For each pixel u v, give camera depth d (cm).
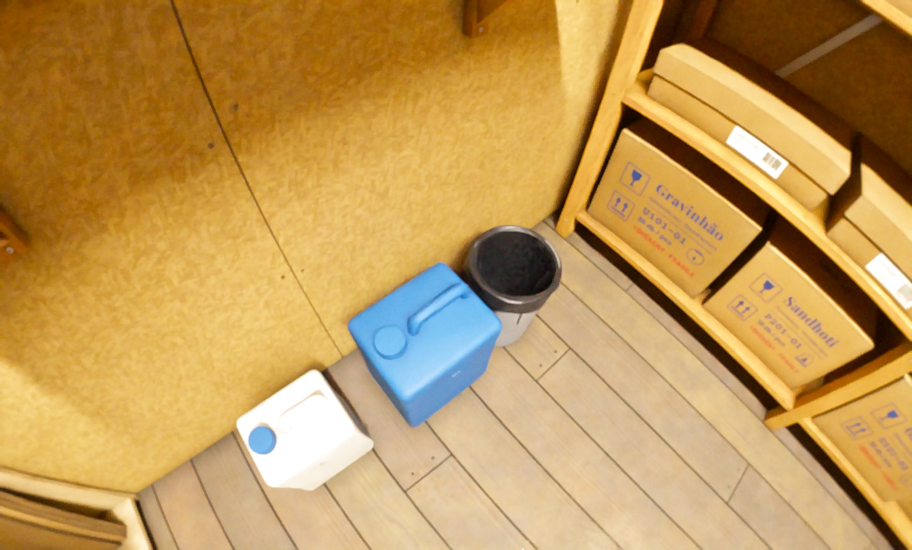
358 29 37.2
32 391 31.4
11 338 26.4
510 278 94.1
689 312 87.5
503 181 83.7
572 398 85.1
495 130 68.3
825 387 61.7
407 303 67.8
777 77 67.3
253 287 52.9
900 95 48.2
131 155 28.6
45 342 30.5
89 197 27.4
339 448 59.5
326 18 33.8
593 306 100.7
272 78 34.6
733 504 66.9
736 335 81.5
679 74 64.0
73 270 29.8
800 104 59.4
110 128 25.5
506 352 92.1
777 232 67.3
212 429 69.0
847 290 58.1
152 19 22.5
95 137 24.8
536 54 60.3
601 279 106.2
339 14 34.4
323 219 54.2
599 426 80.9
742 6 71.5
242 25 28.6
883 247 41.2
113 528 50.6
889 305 42.1
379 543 64.6
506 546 65.0
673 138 81.3
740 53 73.2
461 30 46.6
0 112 16.6
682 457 75.3
